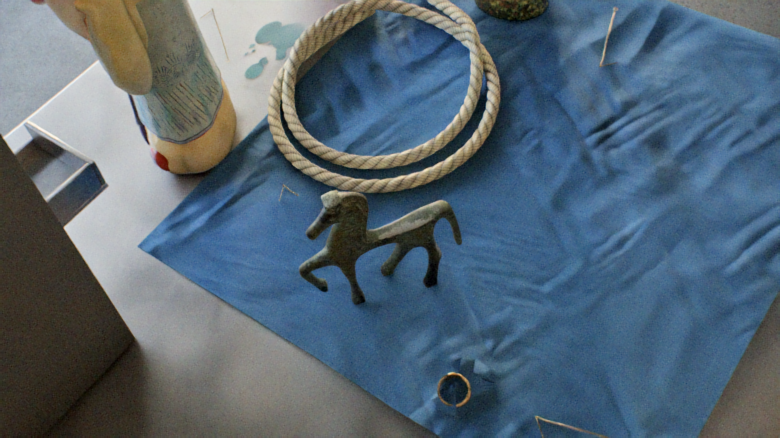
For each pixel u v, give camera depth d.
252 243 0.622
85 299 0.524
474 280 0.591
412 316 0.579
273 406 0.552
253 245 0.621
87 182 0.547
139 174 0.667
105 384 0.570
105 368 0.572
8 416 0.517
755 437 0.521
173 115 0.617
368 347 0.569
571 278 0.587
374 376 0.557
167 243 0.628
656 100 0.668
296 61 0.699
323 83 0.706
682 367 0.545
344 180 0.636
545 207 0.621
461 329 0.571
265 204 0.641
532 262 0.596
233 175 0.659
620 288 0.579
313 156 0.664
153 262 0.621
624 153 0.642
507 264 0.597
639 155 0.640
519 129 0.664
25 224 0.459
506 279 0.590
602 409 0.533
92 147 0.686
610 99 0.672
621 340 0.558
